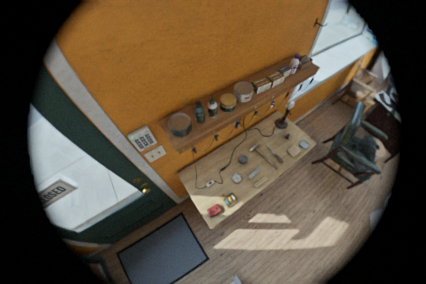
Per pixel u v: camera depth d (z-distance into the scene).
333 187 2.039
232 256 1.659
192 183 1.287
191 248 1.708
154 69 0.624
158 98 0.733
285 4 0.755
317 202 1.945
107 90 0.567
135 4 0.431
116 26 0.444
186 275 1.558
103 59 0.487
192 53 0.673
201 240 1.759
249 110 0.890
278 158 1.367
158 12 0.486
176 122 0.746
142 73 0.606
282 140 1.494
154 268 1.587
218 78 0.871
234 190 1.250
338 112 2.780
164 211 1.908
